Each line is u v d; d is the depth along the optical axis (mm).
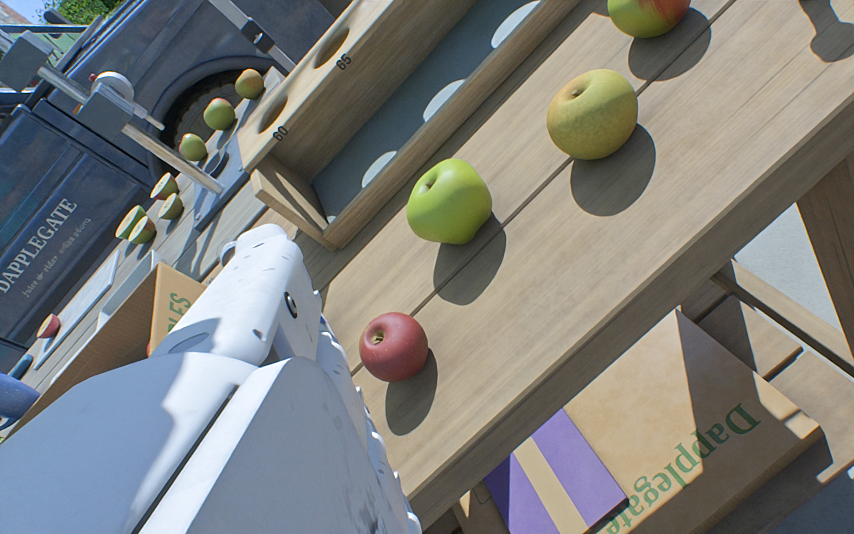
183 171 958
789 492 832
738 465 853
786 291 1154
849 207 462
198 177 972
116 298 1066
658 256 359
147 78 2399
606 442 1006
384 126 699
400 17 688
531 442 1091
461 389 411
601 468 976
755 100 371
